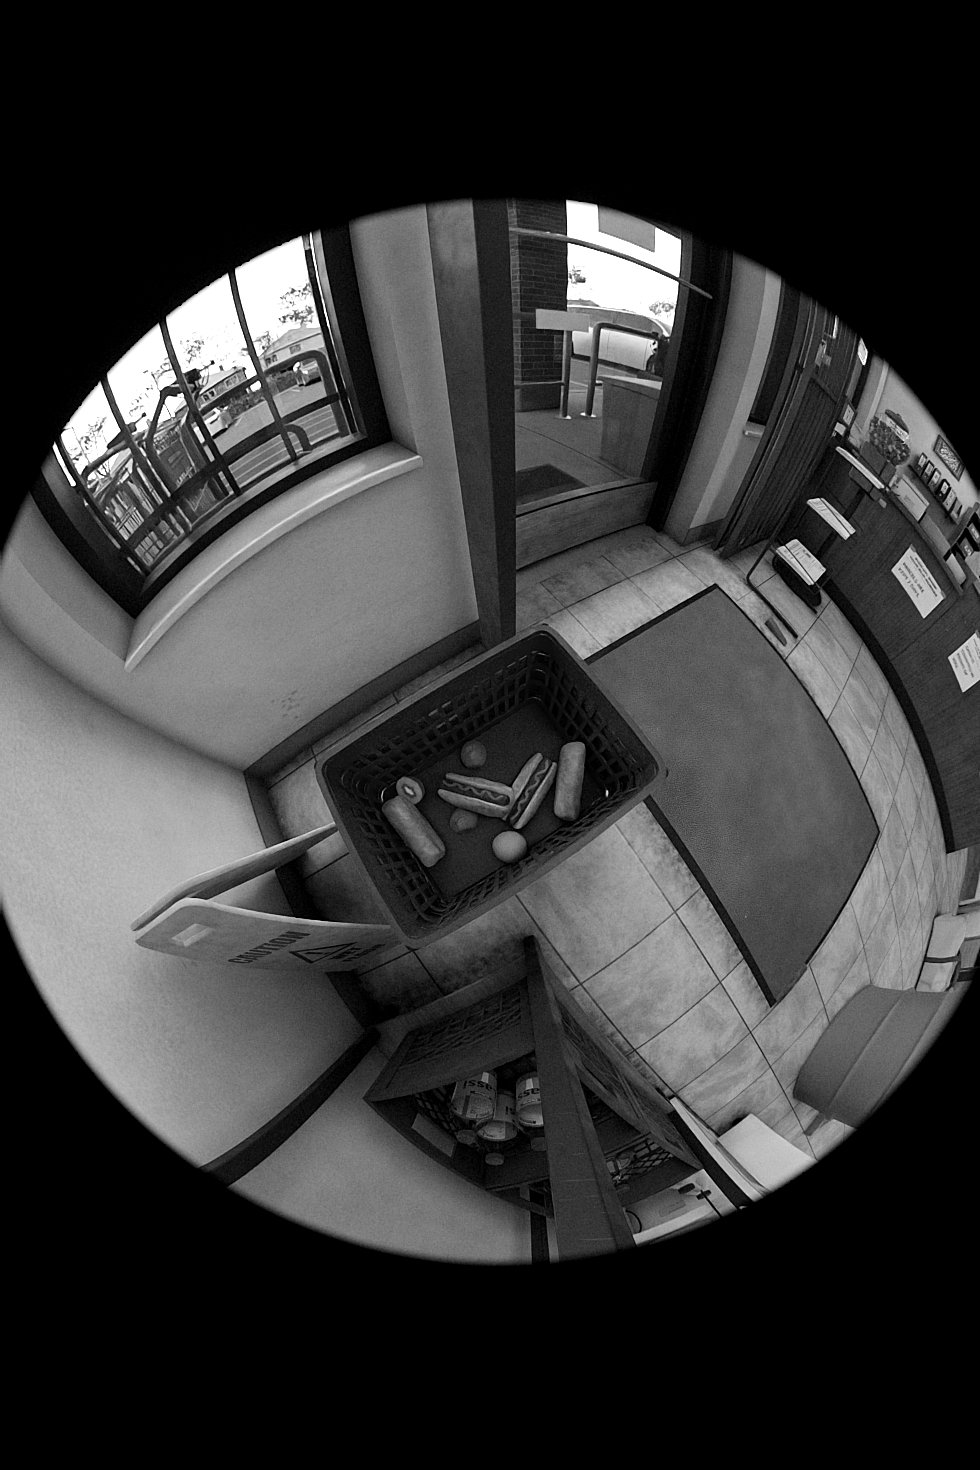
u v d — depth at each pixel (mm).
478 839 629
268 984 401
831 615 1059
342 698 830
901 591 627
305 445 789
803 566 842
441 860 616
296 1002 430
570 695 578
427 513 529
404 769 629
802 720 867
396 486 444
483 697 596
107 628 256
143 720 408
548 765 631
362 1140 216
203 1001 235
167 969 212
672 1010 601
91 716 256
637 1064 542
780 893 681
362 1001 614
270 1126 110
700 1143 192
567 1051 228
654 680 929
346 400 368
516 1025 371
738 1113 351
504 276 90
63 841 122
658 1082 502
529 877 399
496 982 556
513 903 740
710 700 902
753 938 644
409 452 413
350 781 546
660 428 733
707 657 956
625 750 510
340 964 576
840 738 840
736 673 934
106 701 303
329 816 823
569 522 991
